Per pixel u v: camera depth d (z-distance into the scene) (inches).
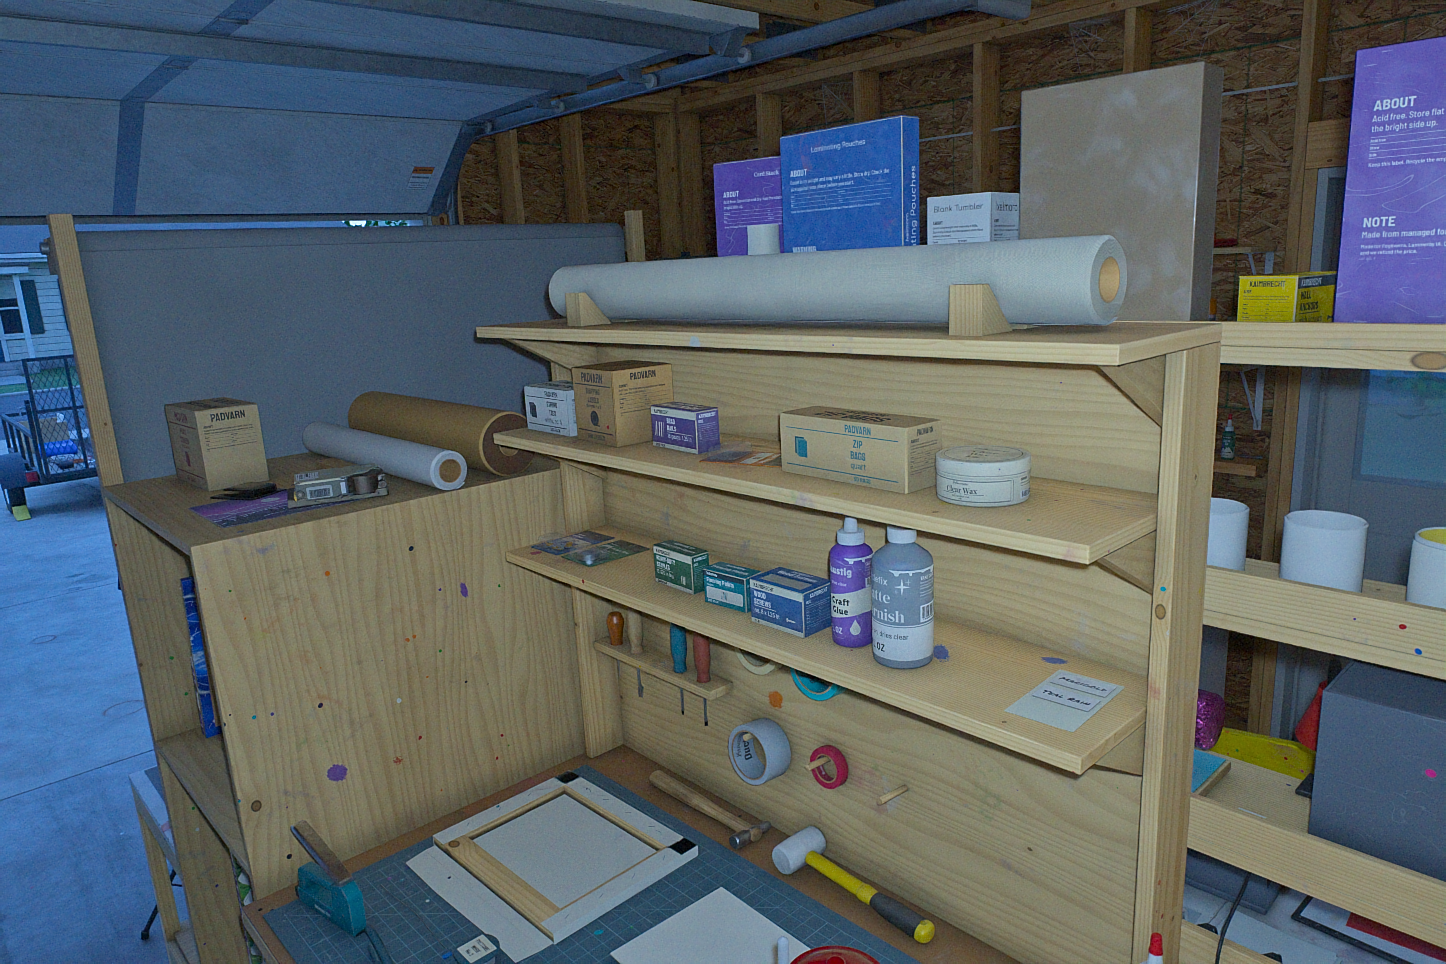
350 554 60.61
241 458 70.12
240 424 69.77
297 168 140.56
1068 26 138.02
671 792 66.81
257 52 96.11
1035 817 47.44
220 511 62.37
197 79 109.97
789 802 61.33
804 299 44.63
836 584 45.79
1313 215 117.59
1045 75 144.82
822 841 58.97
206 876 81.06
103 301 74.54
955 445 46.78
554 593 71.72
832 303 43.52
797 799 60.69
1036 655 44.30
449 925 54.86
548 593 71.35
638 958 50.85
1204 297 43.71
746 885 57.07
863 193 54.34
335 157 142.21
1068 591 43.73
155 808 89.78
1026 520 36.85
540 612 71.08
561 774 69.39
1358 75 35.99
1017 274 36.34
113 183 127.50
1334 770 40.89
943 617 49.33
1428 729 37.98
